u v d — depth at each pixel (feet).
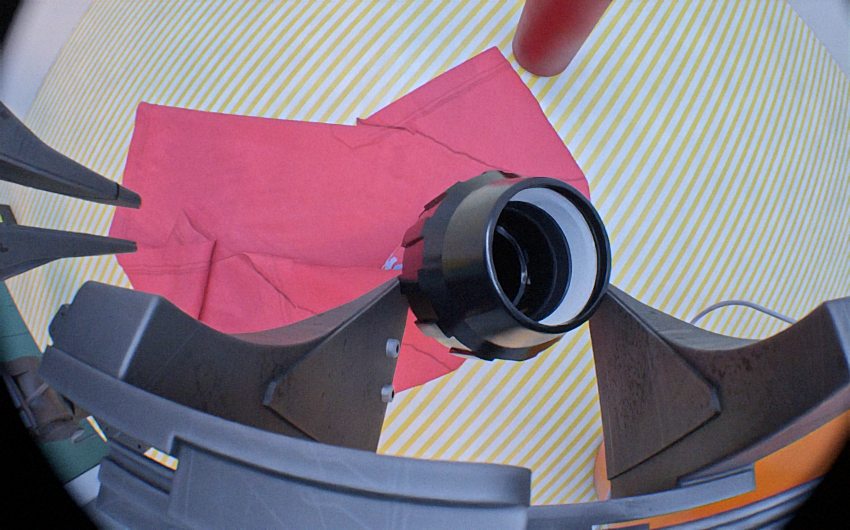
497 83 1.140
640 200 1.117
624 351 0.318
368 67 1.155
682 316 1.088
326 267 1.065
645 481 0.237
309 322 0.301
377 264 1.103
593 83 1.146
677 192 1.118
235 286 1.094
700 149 1.128
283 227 1.114
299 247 1.109
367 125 1.136
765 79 1.148
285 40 1.167
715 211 1.112
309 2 1.177
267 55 1.164
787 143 1.128
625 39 1.158
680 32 1.161
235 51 1.167
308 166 1.126
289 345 0.225
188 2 1.190
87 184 0.246
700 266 1.099
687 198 1.116
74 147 1.154
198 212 1.120
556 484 1.050
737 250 1.101
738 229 1.106
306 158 1.128
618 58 1.152
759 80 1.147
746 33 1.163
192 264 1.046
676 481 0.190
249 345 0.184
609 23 1.162
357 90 1.150
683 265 1.100
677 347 0.223
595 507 0.188
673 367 0.219
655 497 0.183
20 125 0.170
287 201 1.119
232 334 0.233
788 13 1.174
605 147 1.130
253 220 1.116
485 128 1.130
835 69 1.155
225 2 1.185
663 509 0.176
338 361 0.286
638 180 1.122
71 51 1.193
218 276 1.095
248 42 1.169
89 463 1.668
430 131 1.130
